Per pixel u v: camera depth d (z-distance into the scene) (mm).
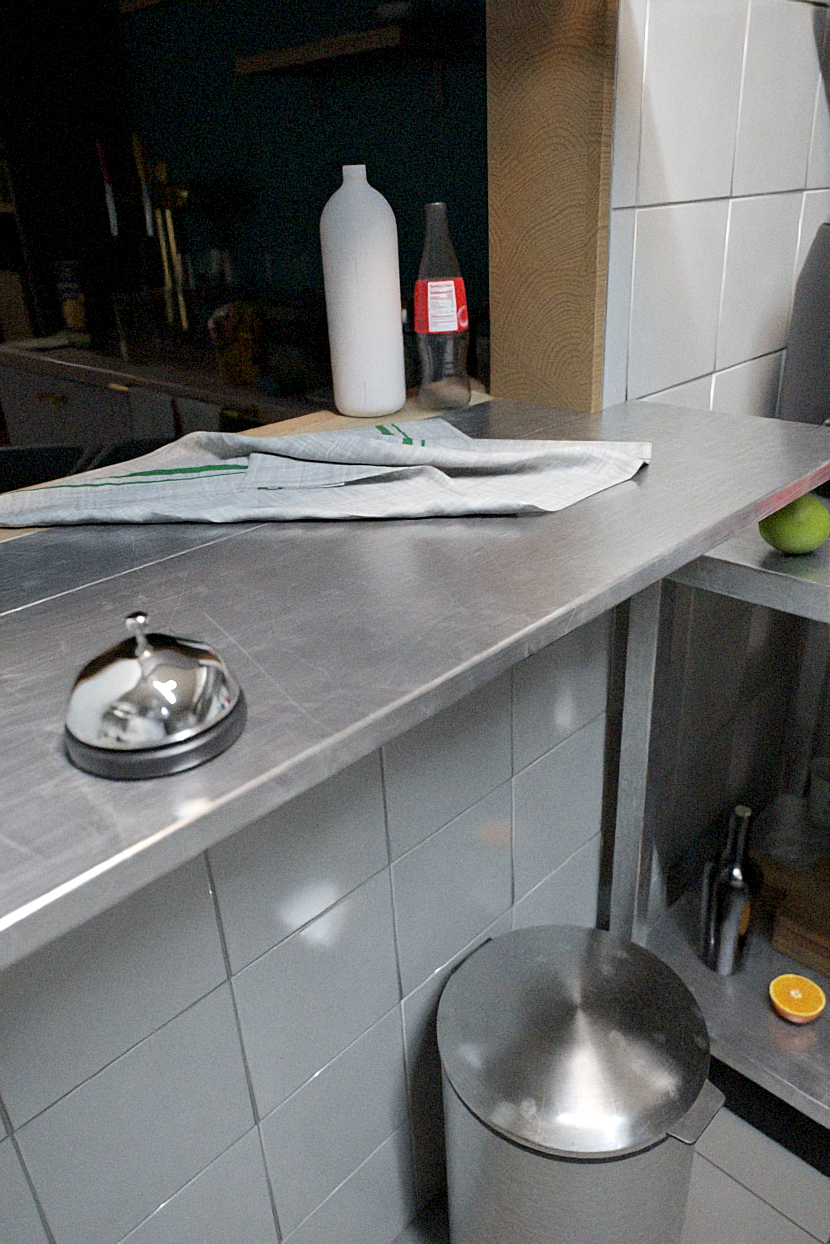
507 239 968
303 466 794
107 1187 783
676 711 1361
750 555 958
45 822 376
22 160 2465
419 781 943
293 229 2257
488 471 784
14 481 1555
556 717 1109
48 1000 683
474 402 1036
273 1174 953
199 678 406
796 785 1699
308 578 596
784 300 1235
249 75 1981
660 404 985
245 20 2124
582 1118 860
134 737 391
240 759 410
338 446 776
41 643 527
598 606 563
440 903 1038
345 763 433
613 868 1356
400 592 568
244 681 475
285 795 409
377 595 566
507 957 1033
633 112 887
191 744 400
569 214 906
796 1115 1318
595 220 888
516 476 771
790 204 1170
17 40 2376
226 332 1771
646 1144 856
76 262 2246
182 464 854
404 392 1006
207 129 2357
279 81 2115
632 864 1239
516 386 1028
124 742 391
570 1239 913
